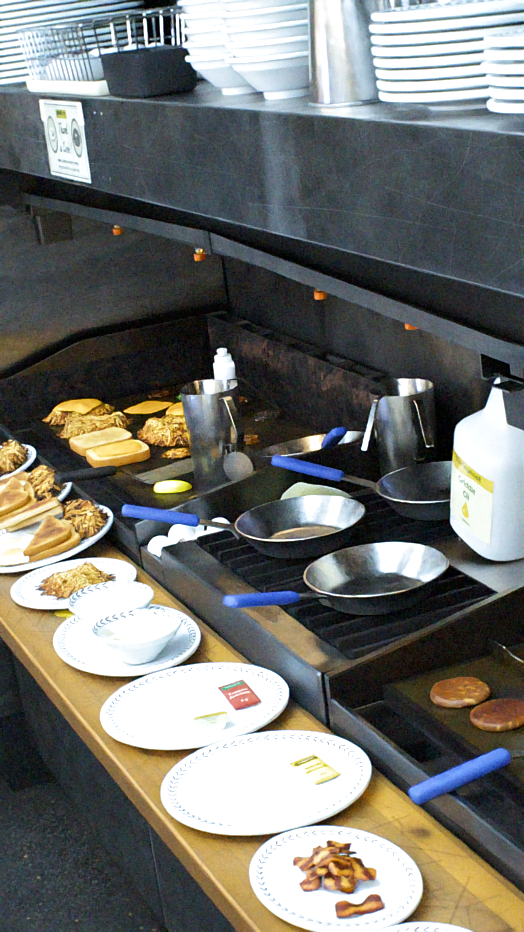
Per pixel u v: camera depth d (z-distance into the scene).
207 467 3.109
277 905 1.730
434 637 2.190
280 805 1.959
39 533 2.892
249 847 1.894
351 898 1.742
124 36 2.582
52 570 2.826
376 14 1.439
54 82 2.355
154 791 2.054
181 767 2.061
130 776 2.102
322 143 1.567
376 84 1.597
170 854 2.885
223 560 2.640
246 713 2.214
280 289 3.604
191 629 2.491
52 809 3.907
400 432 2.862
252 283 3.749
